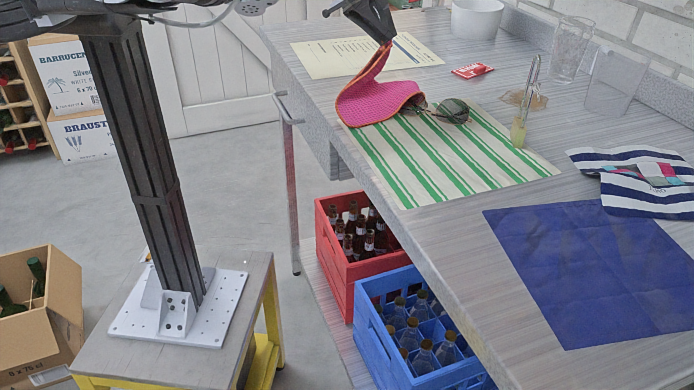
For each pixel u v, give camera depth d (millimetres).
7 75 1991
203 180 2185
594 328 475
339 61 1013
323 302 1436
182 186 2146
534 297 506
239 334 968
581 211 623
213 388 875
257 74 2450
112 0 402
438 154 727
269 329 1297
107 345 942
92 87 2159
